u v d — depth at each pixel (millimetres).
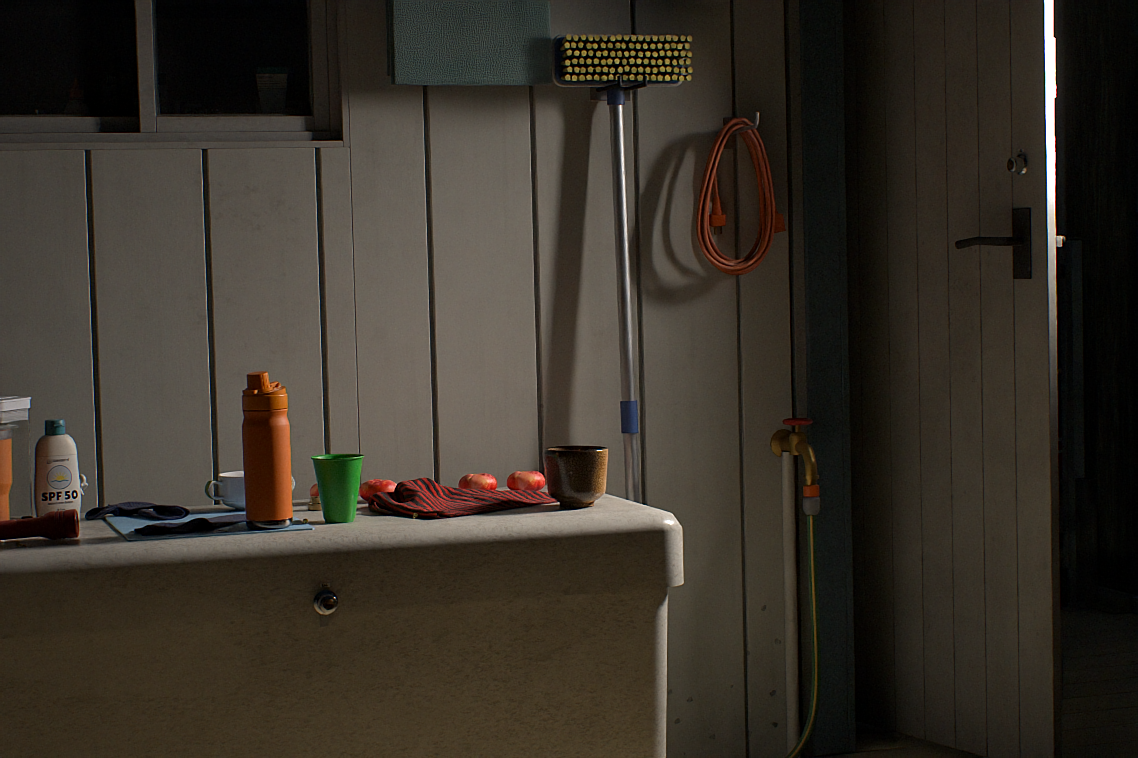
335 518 3435
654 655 3501
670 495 4136
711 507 4164
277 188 3872
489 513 3517
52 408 3766
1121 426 6226
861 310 4419
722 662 4186
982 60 4065
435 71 3865
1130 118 6198
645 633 3492
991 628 4125
